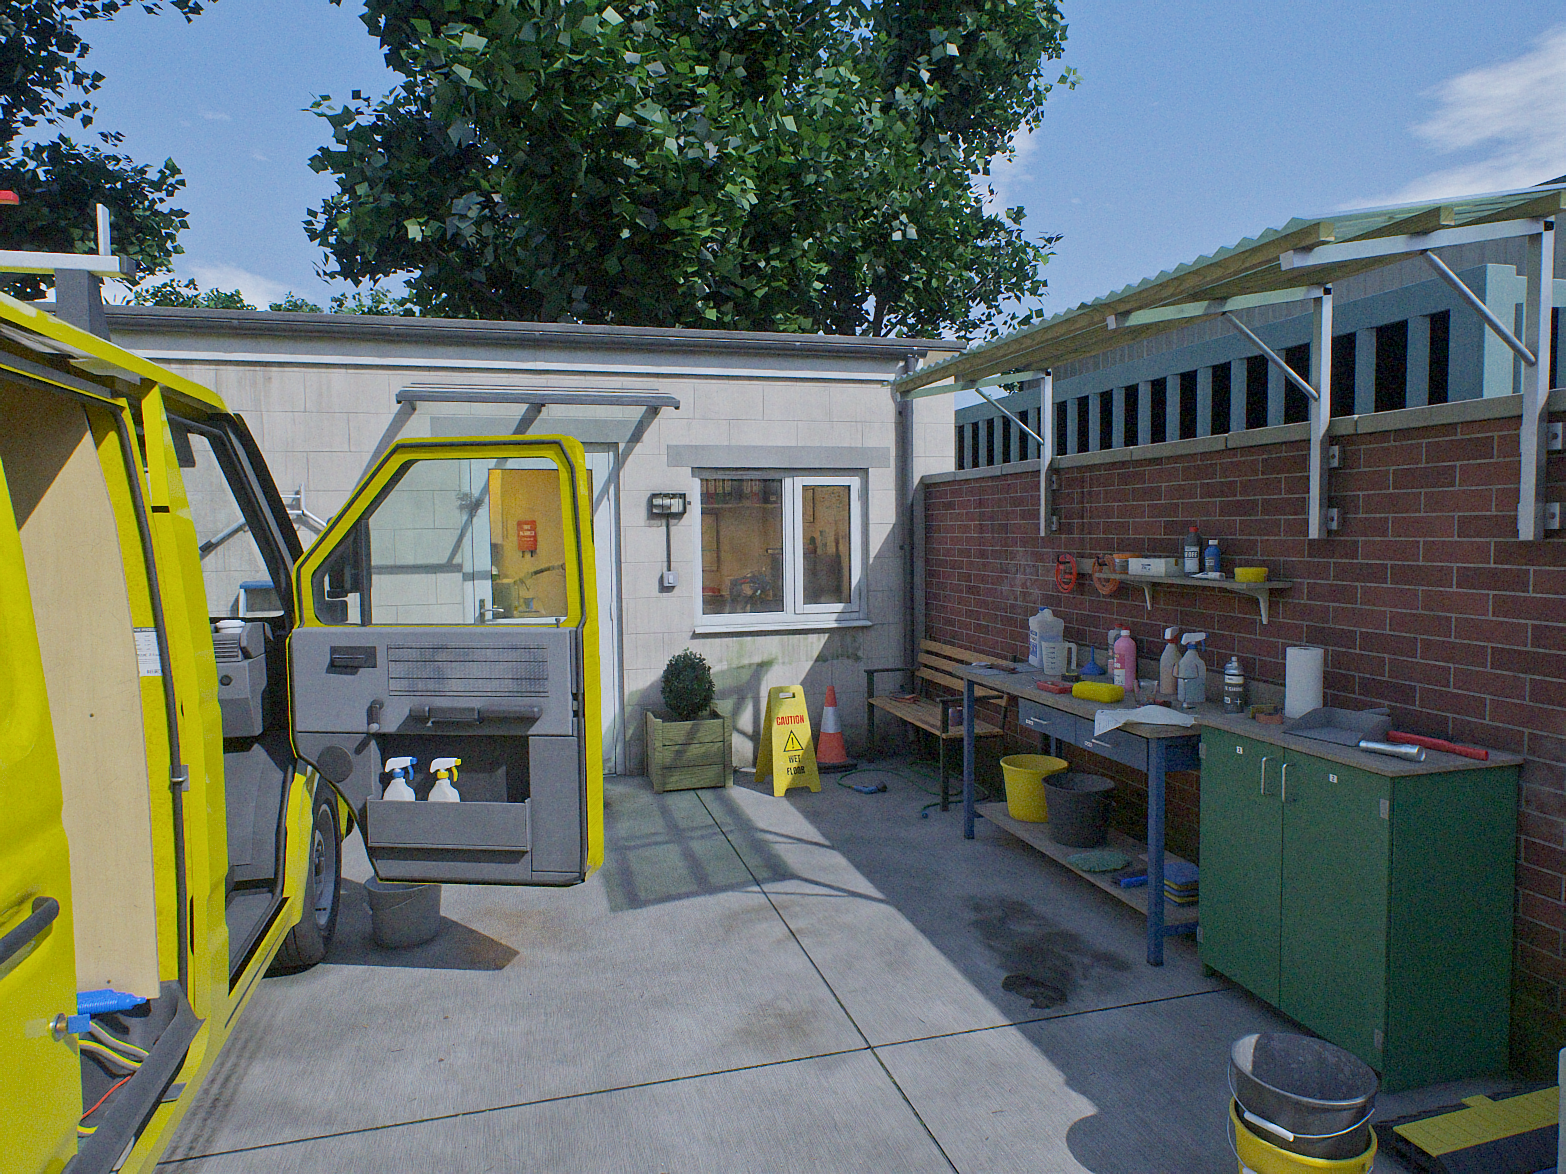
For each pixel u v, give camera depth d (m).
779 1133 2.490
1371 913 2.633
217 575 5.447
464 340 5.623
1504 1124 2.342
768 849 4.692
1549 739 2.614
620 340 5.831
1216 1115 2.542
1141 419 6.119
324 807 3.600
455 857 3.157
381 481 3.125
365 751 3.172
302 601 3.229
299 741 3.197
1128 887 3.710
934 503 6.414
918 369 6.471
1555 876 2.608
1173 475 4.079
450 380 5.721
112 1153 1.741
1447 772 2.616
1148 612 4.266
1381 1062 2.614
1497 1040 2.716
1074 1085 2.686
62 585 2.019
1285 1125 2.053
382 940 3.638
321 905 3.637
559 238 10.521
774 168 11.519
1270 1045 2.279
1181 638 4.058
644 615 6.100
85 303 2.053
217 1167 2.381
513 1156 2.411
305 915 3.257
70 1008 1.336
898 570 6.541
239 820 3.133
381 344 5.583
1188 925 3.429
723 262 10.495
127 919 2.084
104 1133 1.747
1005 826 4.505
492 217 11.312
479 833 3.106
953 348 6.538
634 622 6.085
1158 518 4.182
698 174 10.088
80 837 2.052
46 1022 1.269
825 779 5.982
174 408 2.631
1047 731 4.042
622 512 6.029
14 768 1.224
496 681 3.099
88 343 1.904
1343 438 3.238
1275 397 5.041
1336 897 2.745
